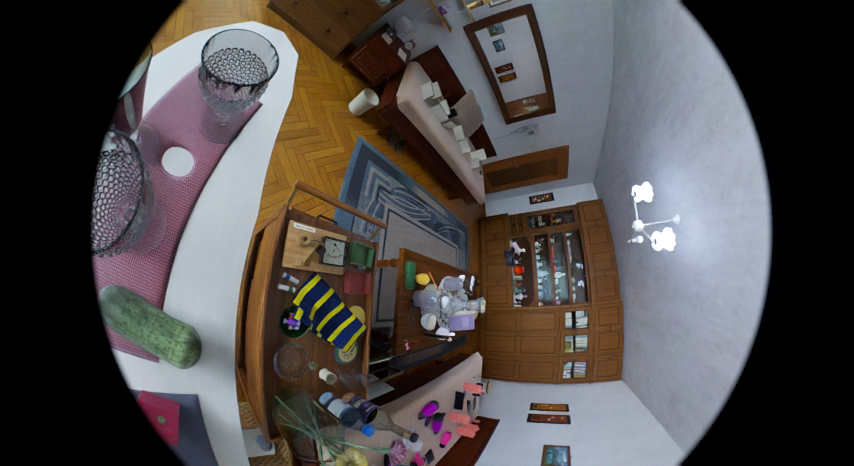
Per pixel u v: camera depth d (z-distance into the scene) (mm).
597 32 898
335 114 1292
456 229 2964
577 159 2750
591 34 947
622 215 2122
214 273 161
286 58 245
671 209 981
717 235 453
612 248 2484
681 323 770
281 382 349
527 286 3453
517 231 3581
